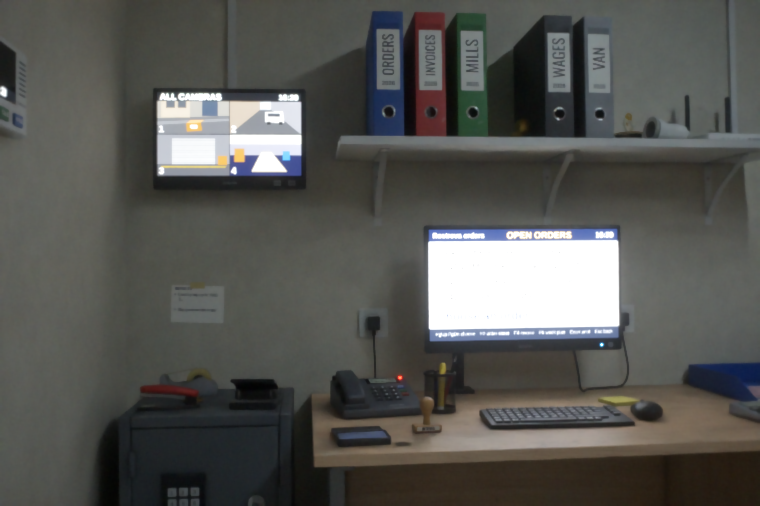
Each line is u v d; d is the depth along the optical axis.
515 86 2.192
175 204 2.128
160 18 2.132
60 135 1.553
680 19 2.272
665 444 1.517
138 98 2.123
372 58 1.897
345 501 1.995
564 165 2.064
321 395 2.119
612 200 2.243
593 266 2.058
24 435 1.339
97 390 1.814
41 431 1.426
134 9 2.126
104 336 1.883
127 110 2.120
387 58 1.889
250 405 1.811
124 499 1.730
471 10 2.214
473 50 1.909
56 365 1.518
